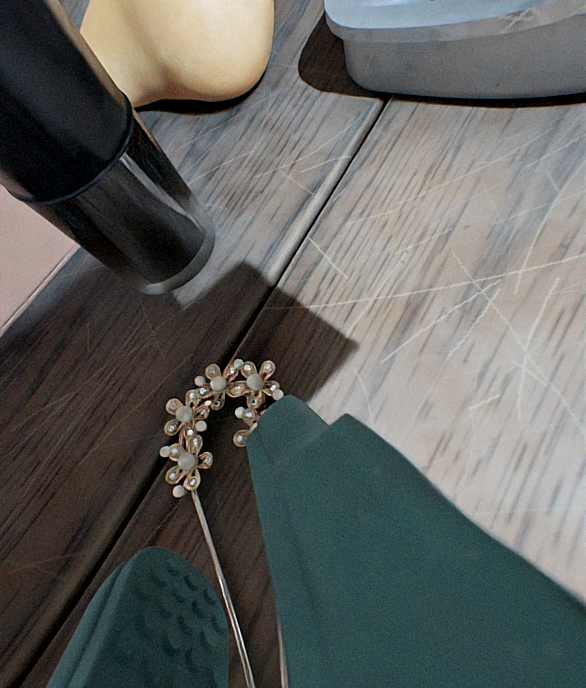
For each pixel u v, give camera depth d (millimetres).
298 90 205
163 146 224
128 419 161
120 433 160
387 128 176
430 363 132
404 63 165
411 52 160
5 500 165
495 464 115
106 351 179
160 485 146
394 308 143
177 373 163
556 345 122
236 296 168
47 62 107
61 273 210
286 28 225
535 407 118
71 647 52
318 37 214
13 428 179
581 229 133
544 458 112
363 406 133
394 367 135
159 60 190
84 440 164
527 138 152
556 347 122
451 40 151
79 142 117
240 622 121
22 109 108
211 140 212
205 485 140
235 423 146
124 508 148
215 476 140
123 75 215
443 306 138
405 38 151
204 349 163
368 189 167
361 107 186
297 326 153
